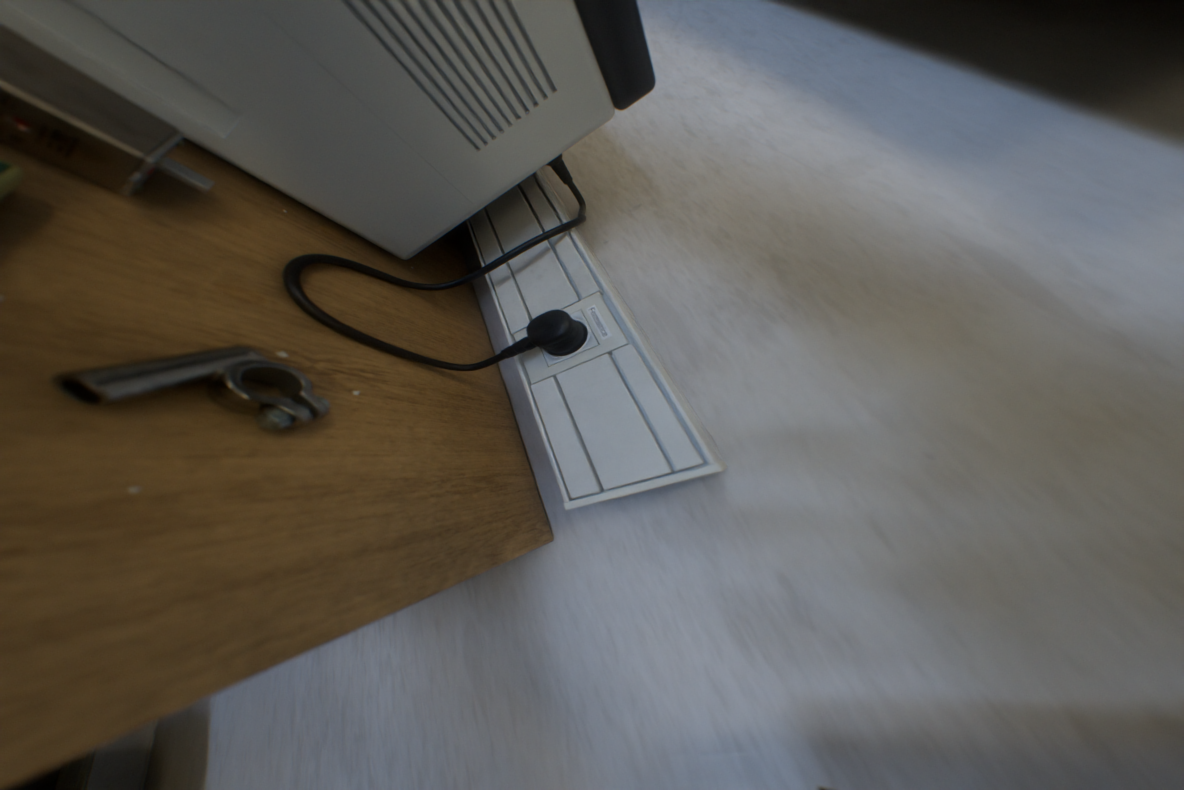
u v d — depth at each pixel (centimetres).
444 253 36.5
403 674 26.8
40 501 8.2
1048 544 14.2
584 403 21.1
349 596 12.3
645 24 38.8
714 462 16.7
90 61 13.7
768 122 27.0
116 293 11.7
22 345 9.4
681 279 26.3
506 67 17.2
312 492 13.2
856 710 15.2
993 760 13.2
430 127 18.9
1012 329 16.7
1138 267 15.4
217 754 34.0
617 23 16.6
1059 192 17.5
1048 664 13.3
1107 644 12.8
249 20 13.7
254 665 9.6
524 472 25.9
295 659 33.0
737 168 27.0
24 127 11.2
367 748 26.2
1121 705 12.3
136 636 8.3
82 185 12.6
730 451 20.9
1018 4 21.2
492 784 21.3
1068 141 18.0
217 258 15.3
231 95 15.6
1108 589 13.2
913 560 15.9
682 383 23.7
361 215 22.7
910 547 16.0
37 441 8.7
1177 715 11.8
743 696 17.1
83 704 7.3
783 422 20.1
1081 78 18.6
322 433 14.8
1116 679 12.5
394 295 24.8
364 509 14.5
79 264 11.3
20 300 9.8
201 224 15.6
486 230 32.0
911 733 14.3
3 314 9.4
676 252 27.2
